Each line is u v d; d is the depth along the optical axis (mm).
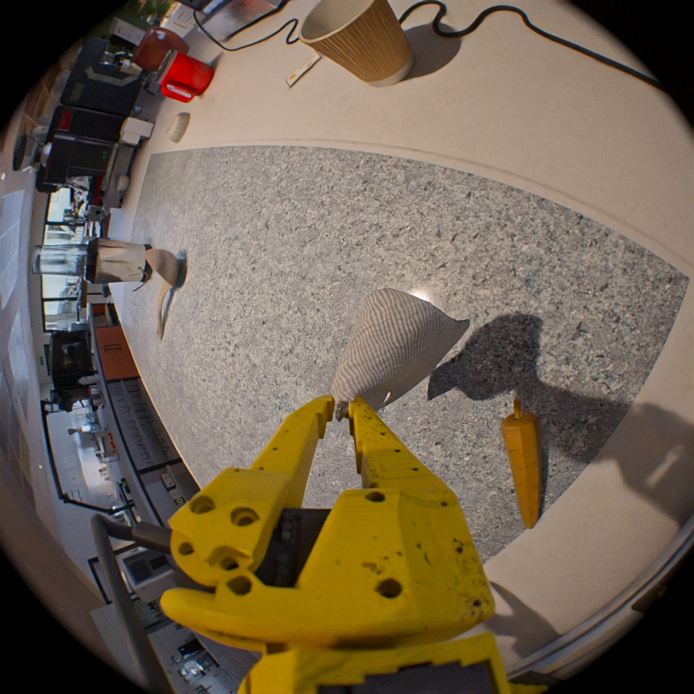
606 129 134
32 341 4782
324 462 347
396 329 120
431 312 125
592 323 170
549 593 179
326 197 314
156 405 789
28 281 4207
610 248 155
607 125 133
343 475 330
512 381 213
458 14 179
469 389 236
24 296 3841
